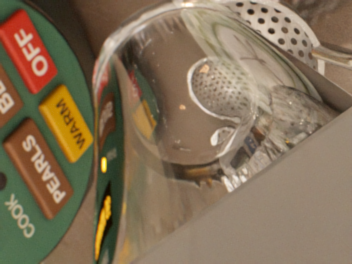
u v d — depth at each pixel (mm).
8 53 373
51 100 394
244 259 73
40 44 387
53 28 400
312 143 88
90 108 423
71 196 406
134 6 442
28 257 385
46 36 395
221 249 78
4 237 372
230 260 75
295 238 70
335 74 423
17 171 379
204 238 83
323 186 76
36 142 384
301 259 66
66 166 407
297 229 71
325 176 78
